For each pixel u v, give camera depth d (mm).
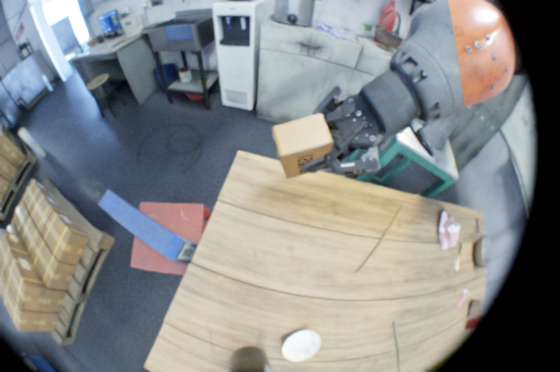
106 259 837
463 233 194
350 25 984
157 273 820
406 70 113
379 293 205
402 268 224
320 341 169
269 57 1071
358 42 798
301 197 374
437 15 62
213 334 201
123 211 405
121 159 1362
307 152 191
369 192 362
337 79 1000
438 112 98
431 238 240
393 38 648
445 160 354
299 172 288
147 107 1801
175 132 1529
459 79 64
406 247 252
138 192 1166
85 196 1129
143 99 1820
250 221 348
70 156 1409
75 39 6667
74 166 1325
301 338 182
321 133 182
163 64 1836
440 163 351
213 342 189
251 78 1367
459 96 71
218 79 1906
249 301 245
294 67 1063
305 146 184
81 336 397
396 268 229
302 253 297
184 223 609
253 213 359
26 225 614
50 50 2295
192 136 1489
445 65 72
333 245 298
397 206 324
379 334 137
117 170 1291
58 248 582
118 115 1760
